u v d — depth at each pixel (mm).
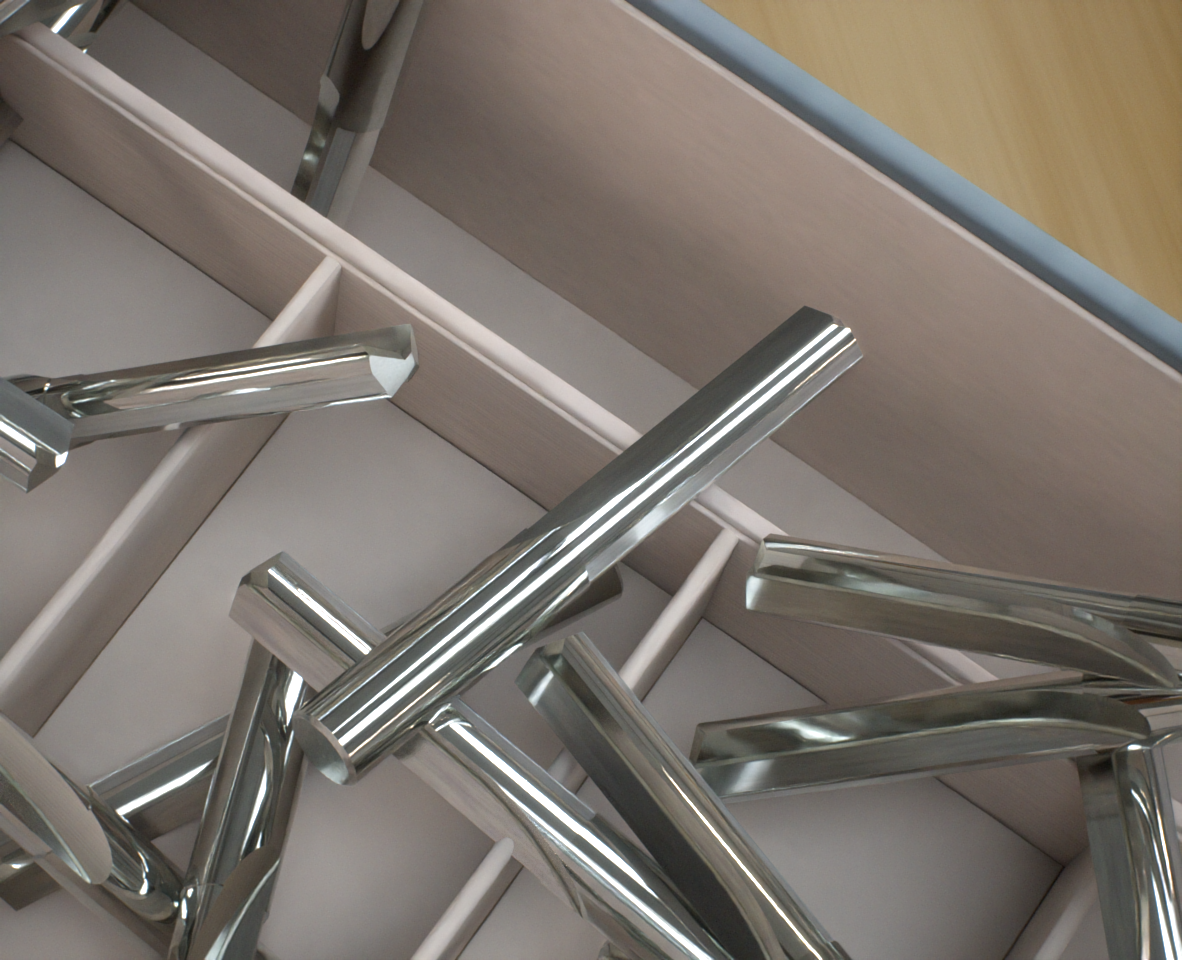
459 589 366
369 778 402
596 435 388
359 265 390
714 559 384
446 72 437
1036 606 363
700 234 431
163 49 479
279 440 414
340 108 424
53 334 415
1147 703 362
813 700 411
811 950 354
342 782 359
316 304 392
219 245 410
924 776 375
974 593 367
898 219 396
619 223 443
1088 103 498
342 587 409
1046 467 426
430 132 456
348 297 398
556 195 448
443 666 360
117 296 418
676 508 378
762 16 497
